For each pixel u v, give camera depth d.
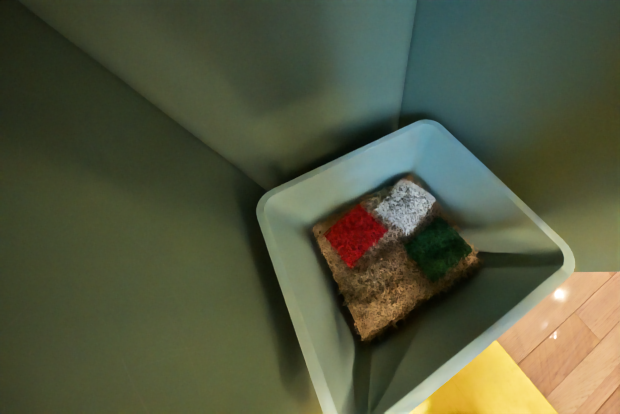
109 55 0.197
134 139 0.190
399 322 0.387
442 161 0.372
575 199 0.251
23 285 0.087
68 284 0.100
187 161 0.254
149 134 0.213
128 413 0.096
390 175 0.455
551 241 0.249
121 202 0.147
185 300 0.155
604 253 0.251
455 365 0.194
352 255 0.349
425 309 0.370
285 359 0.231
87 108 0.160
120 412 0.094
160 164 0.206
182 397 0.120
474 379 0.434
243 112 0.316
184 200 0.212
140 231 0.150
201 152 0.299
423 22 0.321
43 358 0.082
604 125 0.193
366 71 0.373
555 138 0.237
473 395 0.422
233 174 0.368
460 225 0.426
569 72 0.196
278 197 0.298
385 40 0.341
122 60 0.204
